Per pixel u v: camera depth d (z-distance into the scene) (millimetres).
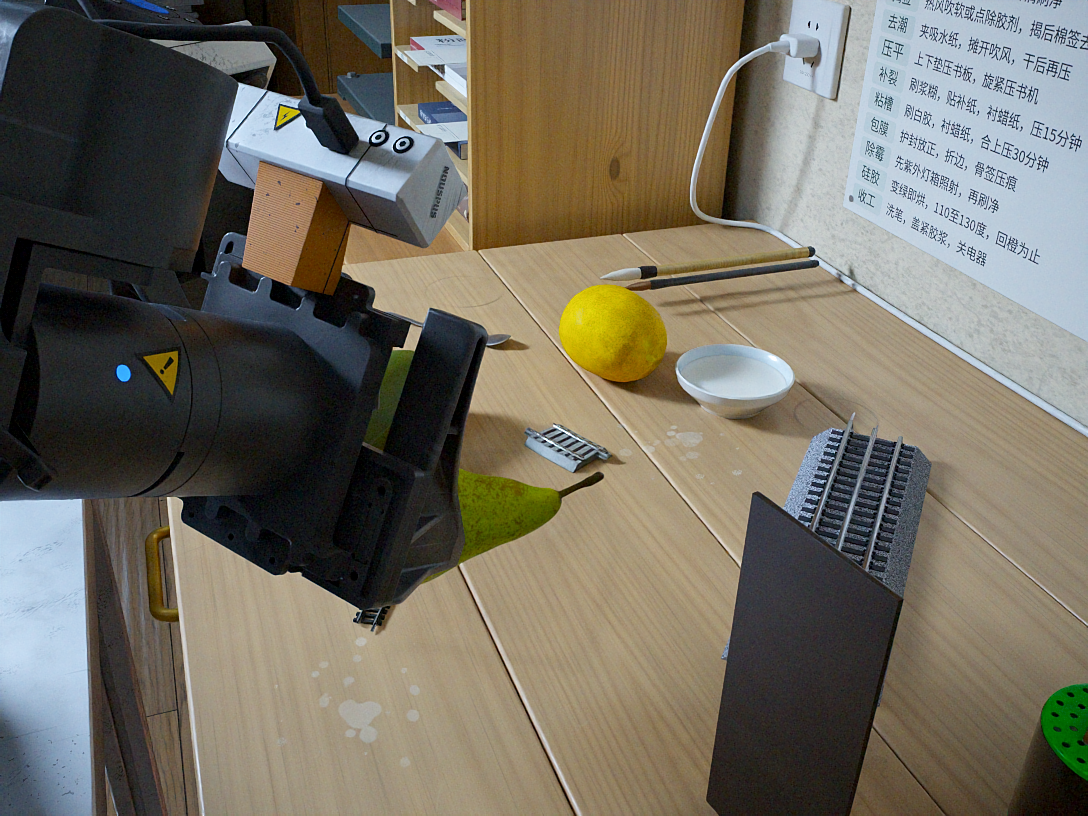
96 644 678
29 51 234
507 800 490
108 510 1954
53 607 646
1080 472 743
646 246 1105
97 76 248
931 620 604
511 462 740
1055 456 761
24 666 602
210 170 276
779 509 397
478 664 566
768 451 759
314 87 304
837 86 1014
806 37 1017
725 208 1253
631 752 516
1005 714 543
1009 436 784
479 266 1049
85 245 251
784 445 767
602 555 650
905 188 938
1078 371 794
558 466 736
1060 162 774
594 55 1079
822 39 1012
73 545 699
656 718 535
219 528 365
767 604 415
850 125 1006
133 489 292
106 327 272
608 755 514
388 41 1415
